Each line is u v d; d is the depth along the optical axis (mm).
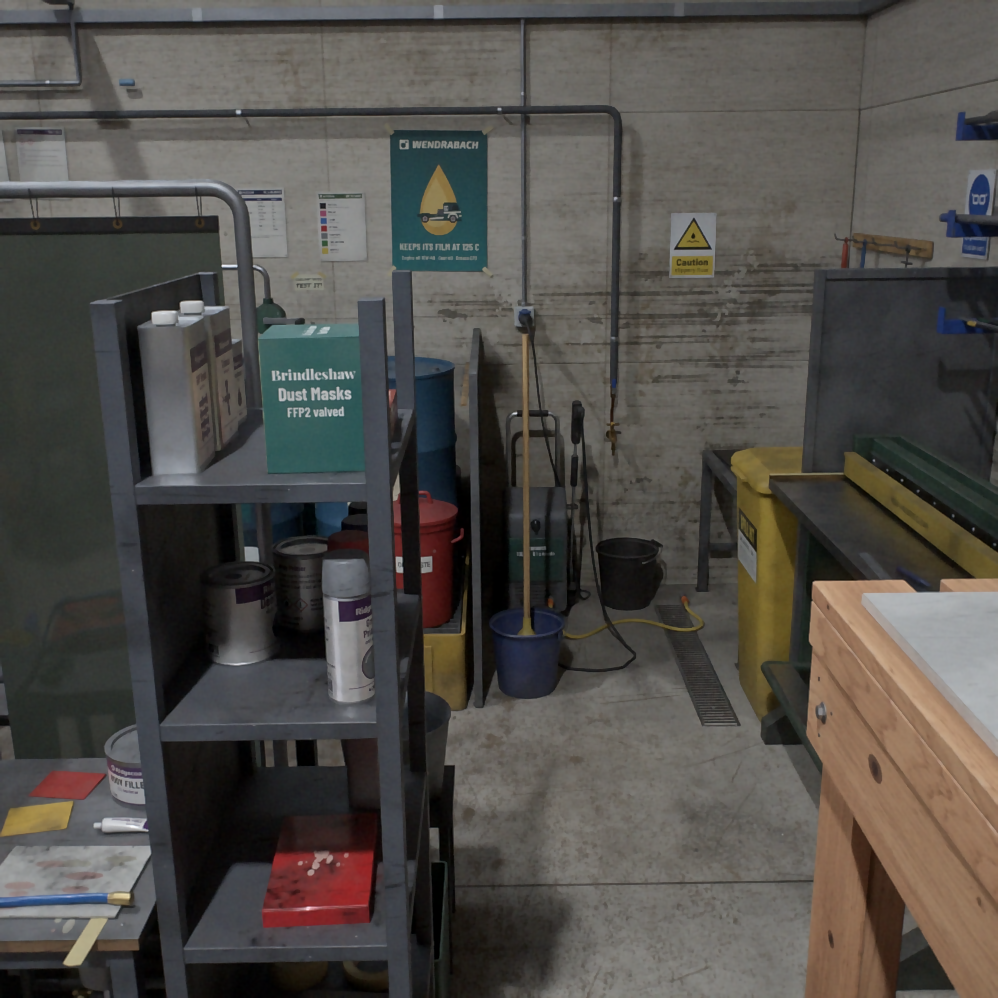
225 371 1520
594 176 4761
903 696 943
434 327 4932
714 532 5208
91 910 1544
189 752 1624
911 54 4123
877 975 1218
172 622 1547
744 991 2598
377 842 1744
